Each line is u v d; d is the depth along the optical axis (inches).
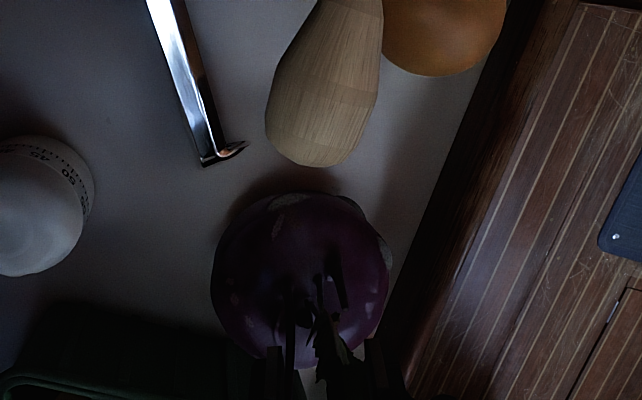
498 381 63.01
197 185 14.46
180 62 12.51
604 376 64.73
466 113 14.72
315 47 5.60
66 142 13.70
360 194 15.11
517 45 13.23
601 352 63.57
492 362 62.07
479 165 13.69
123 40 13.14
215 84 13.72
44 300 14.92
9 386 11.82
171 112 13.80
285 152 5.96
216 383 13.93
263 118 14.13
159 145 14.01
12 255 11.81
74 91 13.36
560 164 55.49
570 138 54.74
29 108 13.35
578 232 58.21
